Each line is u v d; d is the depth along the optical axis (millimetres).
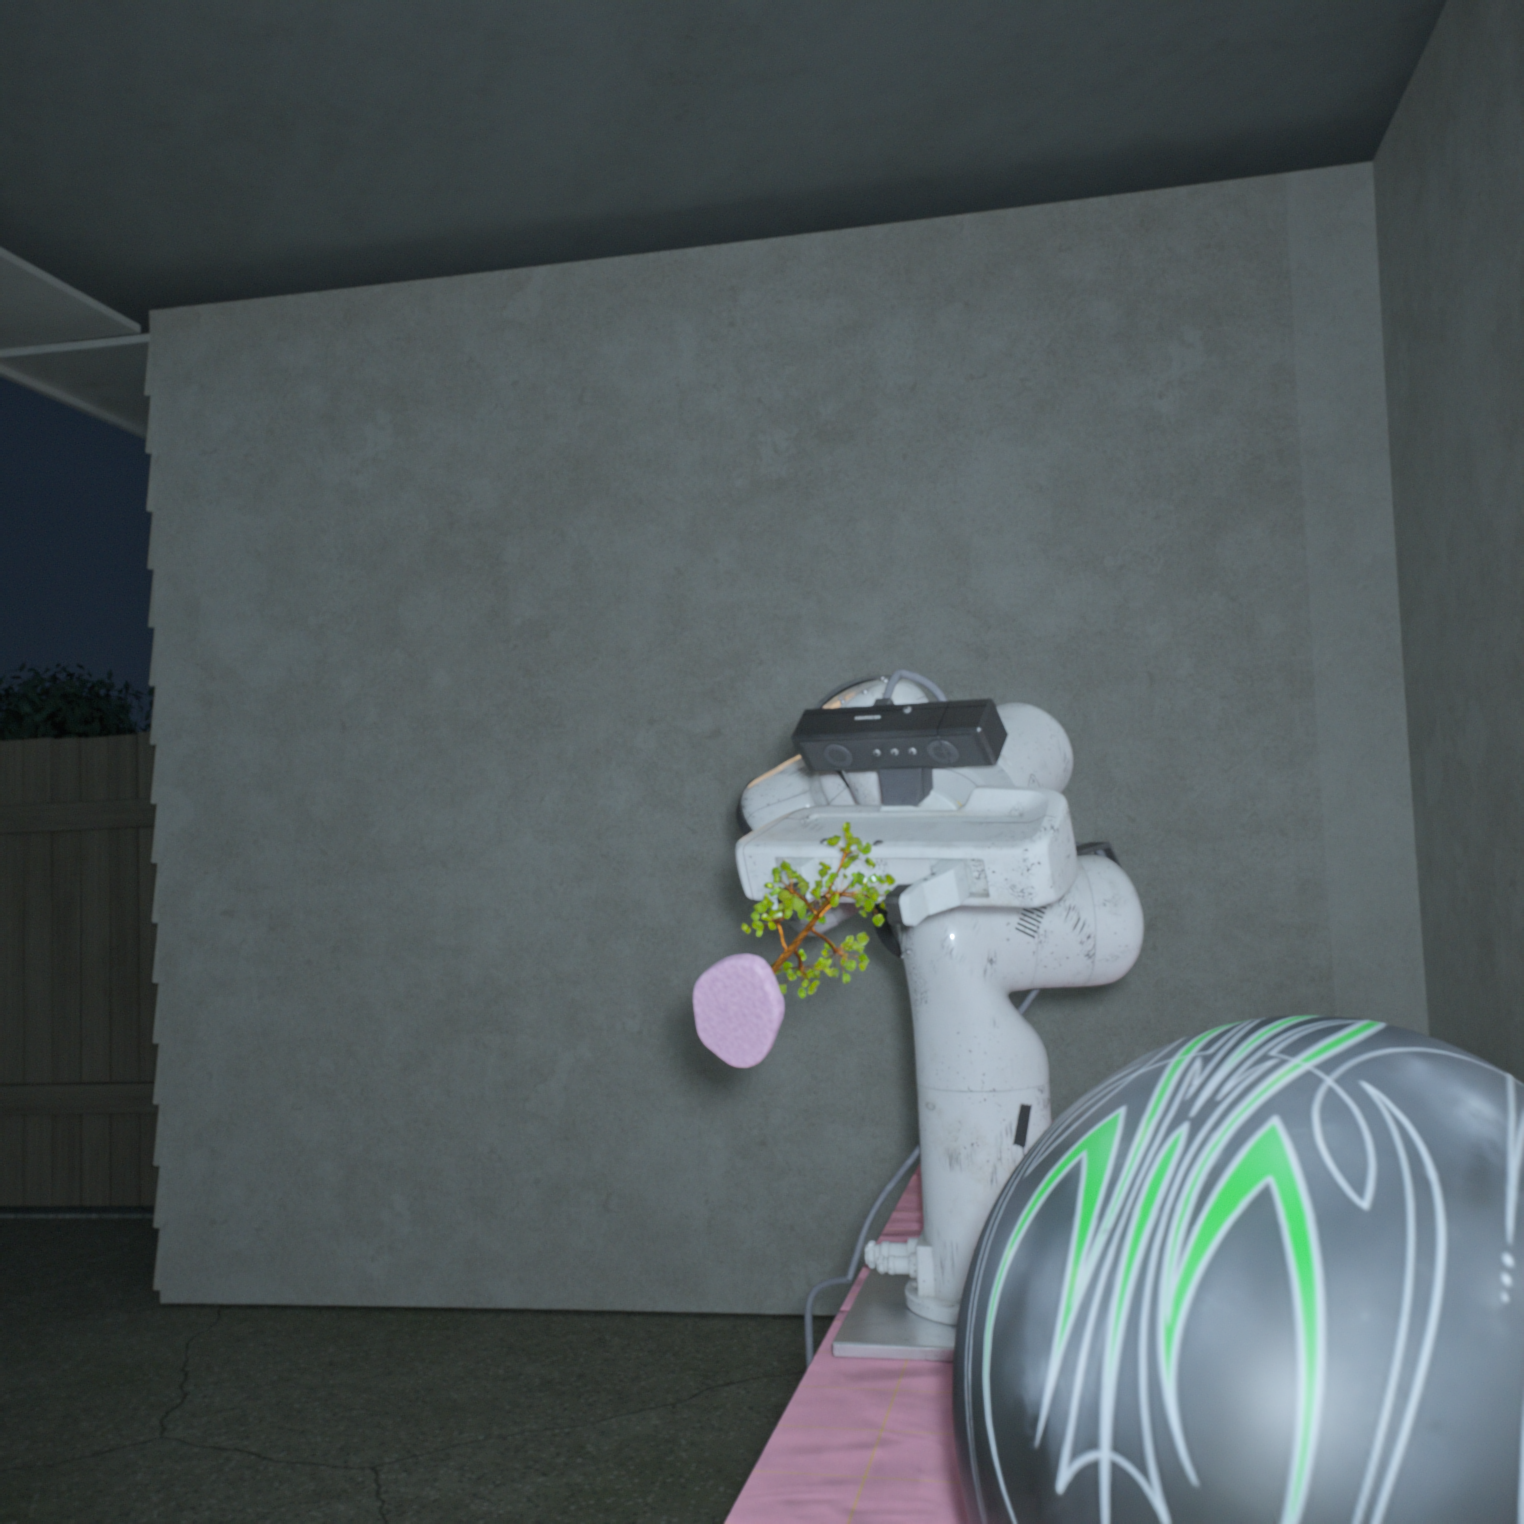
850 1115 3383
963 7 2767
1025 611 3369
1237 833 3250
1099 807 3312
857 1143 3376
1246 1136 497
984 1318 524
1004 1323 510
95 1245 4346
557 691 3580
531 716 3590
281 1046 3670
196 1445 2803
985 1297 529
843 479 3470
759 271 3539
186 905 3743
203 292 3981
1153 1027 3262
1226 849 3253
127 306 4063
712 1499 2470
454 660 3638
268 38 2788
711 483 3533
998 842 794
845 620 3450
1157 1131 517
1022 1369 494
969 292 3436
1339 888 3203
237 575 3767
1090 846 1120
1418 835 3145
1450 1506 425
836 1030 3400
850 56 2919
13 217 3503
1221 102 3166
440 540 3663
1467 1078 525
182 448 3818
